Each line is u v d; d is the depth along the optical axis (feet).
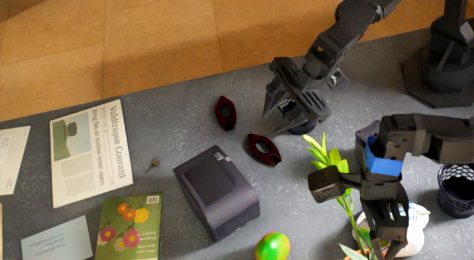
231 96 4.835
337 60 3.131
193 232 4.064
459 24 3.997
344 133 4.366
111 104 5.011
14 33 10.308
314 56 3.218
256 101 4.745
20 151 4.885
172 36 9.409
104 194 4.429
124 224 4.210
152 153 4.601
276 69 3.447
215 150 4.004
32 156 4.830
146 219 4.202
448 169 3.994
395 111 4.406
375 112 4.437
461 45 4.100
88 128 4.878
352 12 3.164
